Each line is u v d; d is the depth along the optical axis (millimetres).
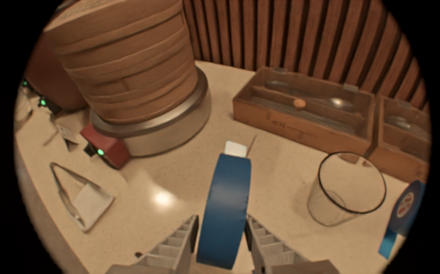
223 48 592
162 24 265
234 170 125
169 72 315
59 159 427
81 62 248
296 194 314
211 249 108
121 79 277
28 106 569
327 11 367
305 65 484
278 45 487
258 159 369
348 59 423
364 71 419
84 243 287
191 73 375
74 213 298
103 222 312
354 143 304
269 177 341
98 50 236
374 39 358
